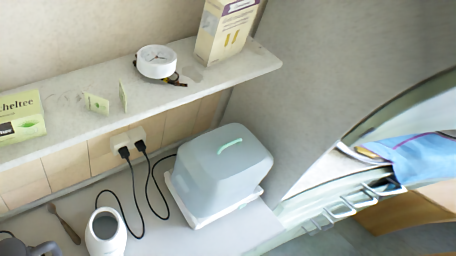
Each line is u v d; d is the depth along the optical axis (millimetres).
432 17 580
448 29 574
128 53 756
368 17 632
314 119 800
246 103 1041
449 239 1897
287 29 802
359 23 646
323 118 776
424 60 600
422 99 623
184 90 652
